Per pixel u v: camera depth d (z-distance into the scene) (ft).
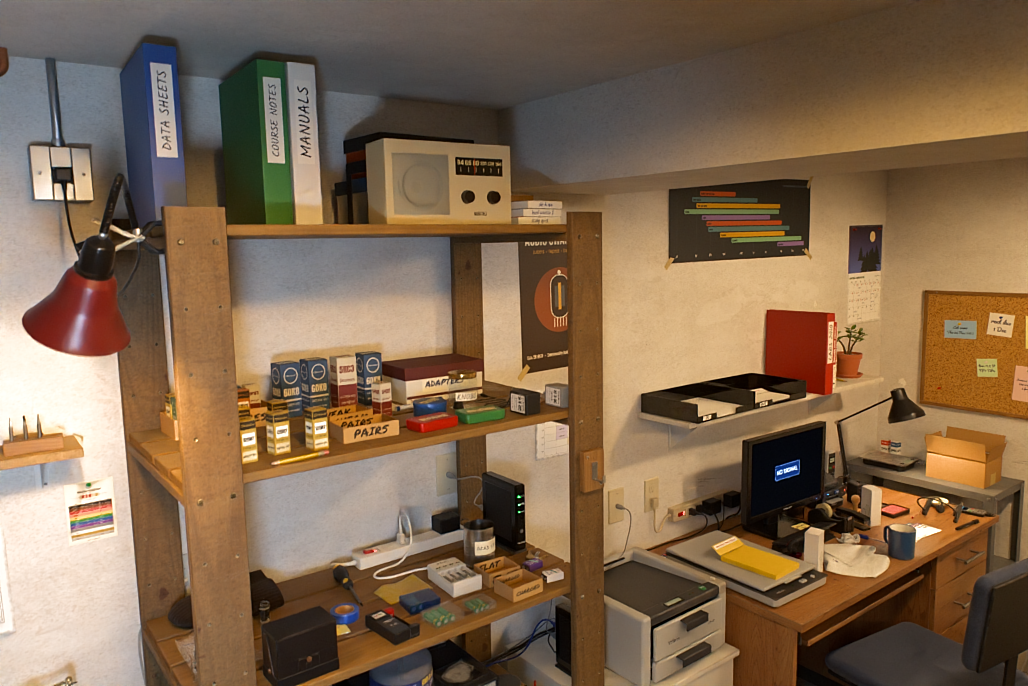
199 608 3.965
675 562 7.656
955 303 10.449
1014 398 9.975
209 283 3.851
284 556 5.975
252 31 4.207
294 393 5.449
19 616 4.916
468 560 6.028
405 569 6.010
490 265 6.926
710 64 4.956
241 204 4.892
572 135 6.068
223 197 5.455
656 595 7.097
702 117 5.045
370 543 6.429
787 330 9.289
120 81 4.698
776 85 4.590
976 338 10.278
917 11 3.911
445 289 6.657
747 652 7.304
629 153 5.596
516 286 7.128
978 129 3.736
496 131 6.835
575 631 5.669
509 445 7.246
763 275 9.453
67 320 3.130
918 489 11.126
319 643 4.503
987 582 6.629
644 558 7.873
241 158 4.804
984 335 10.195
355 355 5.887
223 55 4.713
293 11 3.867
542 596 5.516
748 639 7.281
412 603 5.327
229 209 5.132
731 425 9.329
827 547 8.228
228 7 3.782
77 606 5.116
